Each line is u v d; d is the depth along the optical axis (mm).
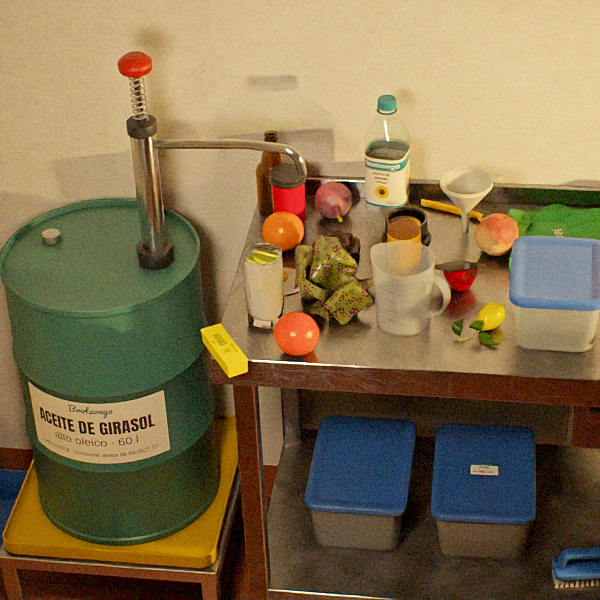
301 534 3409
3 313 3664
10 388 3791
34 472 3570
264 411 3720
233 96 3256
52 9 3202
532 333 2938
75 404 3172
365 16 3113
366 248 3177
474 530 3302
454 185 3183
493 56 3123
